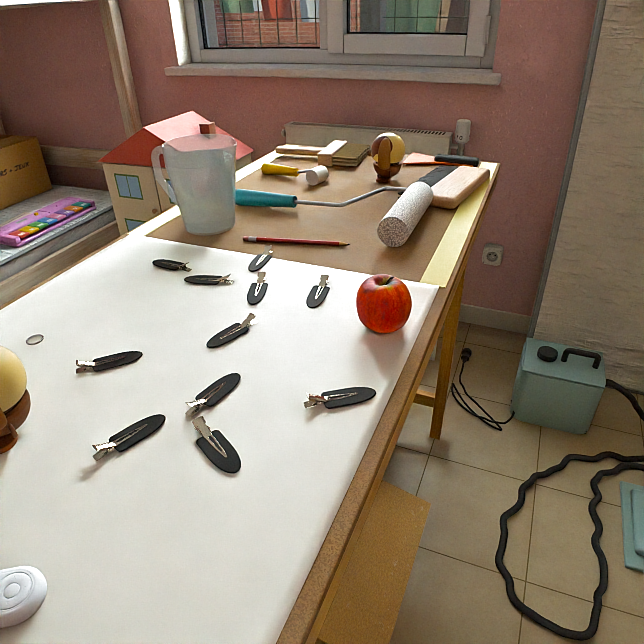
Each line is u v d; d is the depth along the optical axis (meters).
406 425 1.554
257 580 0.340
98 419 0.476
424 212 0.847
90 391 0.511
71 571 0.346
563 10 1.366
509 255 1.814
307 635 0.314
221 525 0.377
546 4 1.375
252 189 1.029
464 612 1.070
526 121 1.560
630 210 1.388
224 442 0.444
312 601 0.327
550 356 1.470
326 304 0.641
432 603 1.090
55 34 2.077
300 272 0.716
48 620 0.316
